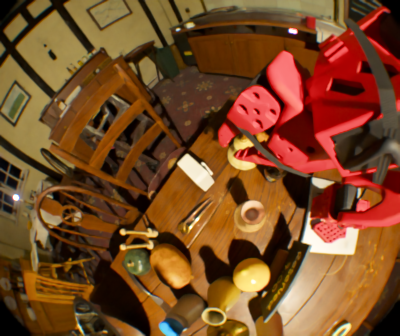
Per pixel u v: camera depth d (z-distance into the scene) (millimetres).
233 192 286
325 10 391
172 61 1928
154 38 1721
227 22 784
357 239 130
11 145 599
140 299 215
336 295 89
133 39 1476
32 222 692
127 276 255
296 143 52
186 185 328
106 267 983
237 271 167
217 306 110
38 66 591
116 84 397
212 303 122
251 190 275
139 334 119
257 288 139
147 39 1645
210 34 1150
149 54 1846
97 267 1003
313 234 179
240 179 294
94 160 430
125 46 1458
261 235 228
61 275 972
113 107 1608
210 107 1490
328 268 138
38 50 459
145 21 1397
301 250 141
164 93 1973
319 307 94
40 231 623
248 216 220
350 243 130
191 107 1591
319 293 116
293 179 253
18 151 726
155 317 182
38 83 709
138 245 226
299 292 139
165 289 222
